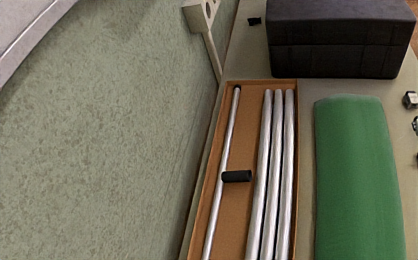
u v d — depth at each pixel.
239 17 0.907
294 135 0.541
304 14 0.513
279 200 0.482
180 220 0.527
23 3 0.169
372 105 0.497
